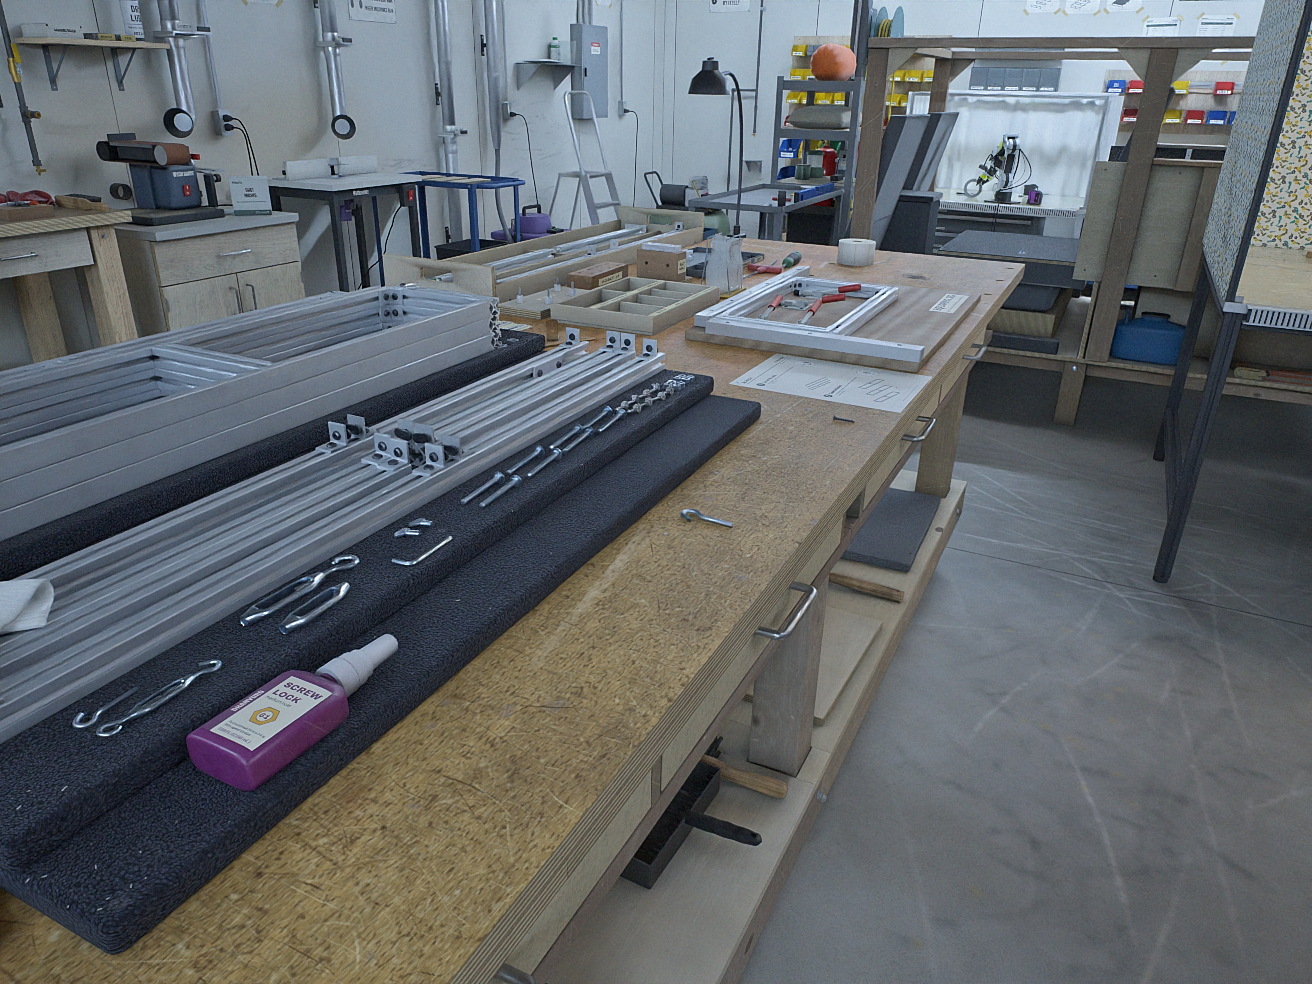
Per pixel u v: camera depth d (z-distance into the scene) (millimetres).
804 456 1199
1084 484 3440
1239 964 1548
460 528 880
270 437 1026
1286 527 3127
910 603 2217
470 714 697
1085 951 1566
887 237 4623
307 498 876
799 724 1558
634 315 1762
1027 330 4006
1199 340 3920
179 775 596
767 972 1518
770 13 7265
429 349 1244
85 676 637
